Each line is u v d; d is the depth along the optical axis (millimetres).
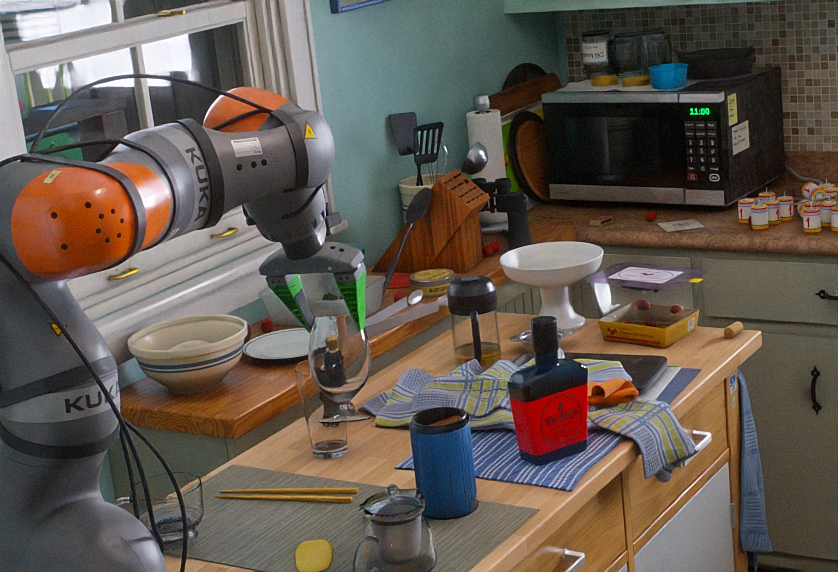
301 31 3473
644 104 3985
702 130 3911
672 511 2812
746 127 4006
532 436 2504
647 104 3981
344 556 2277
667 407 2665
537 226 3978
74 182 1689
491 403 2754
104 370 1760
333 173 3636
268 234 2087
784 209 3818
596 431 2645
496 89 4261
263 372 3062
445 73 4033
